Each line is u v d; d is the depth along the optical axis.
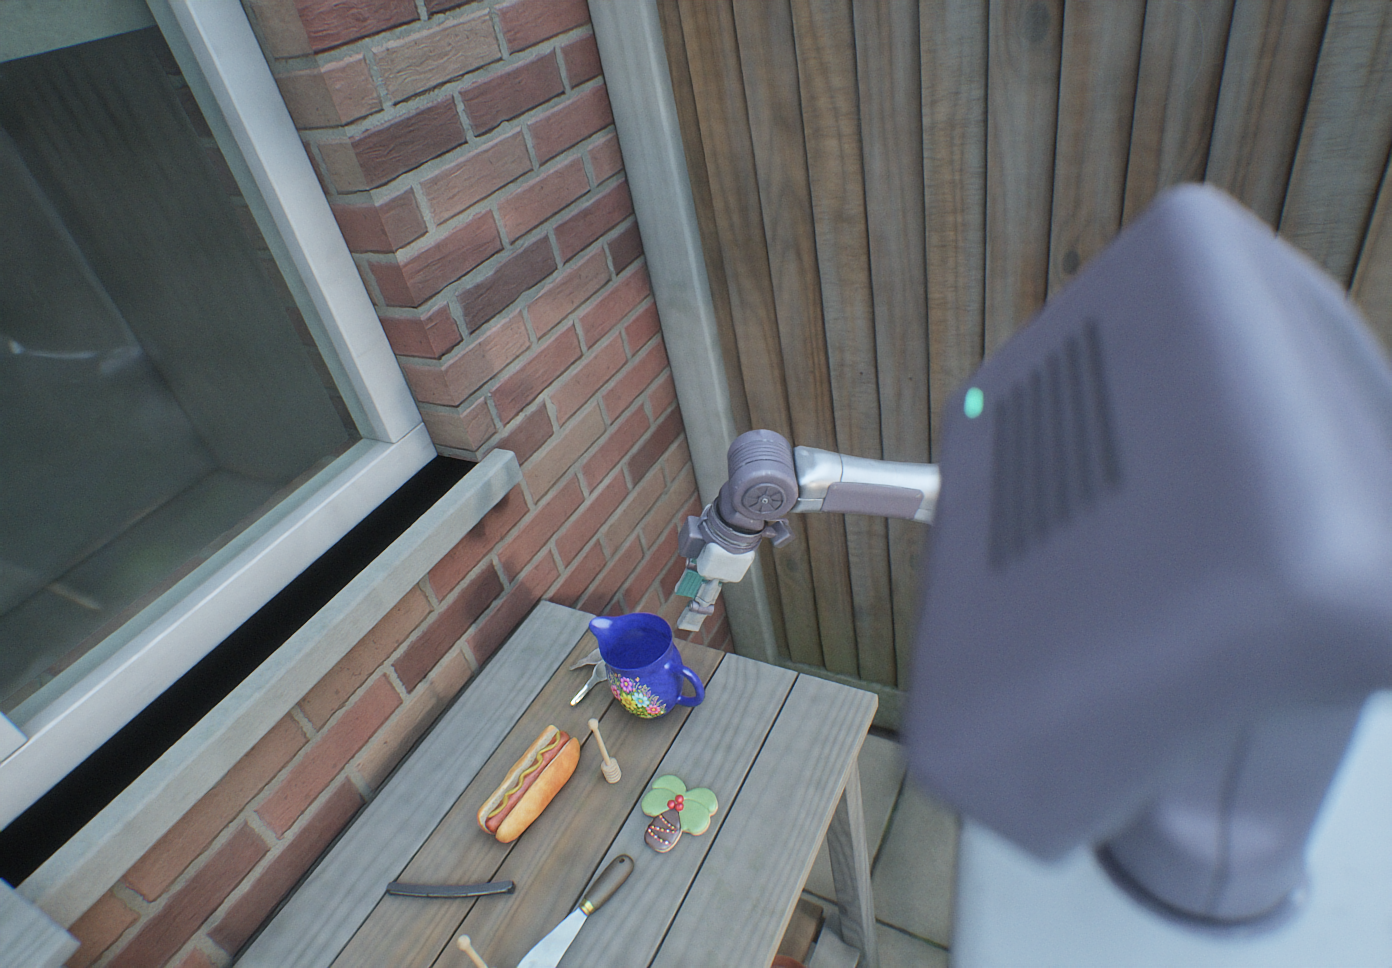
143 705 0.899
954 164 1.166
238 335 1.895
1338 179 0.971
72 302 2.016
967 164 1.160
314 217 0.995
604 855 0.964
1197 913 0.311
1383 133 0.932
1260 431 0.171
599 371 1.410
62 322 2.004
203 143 1.058
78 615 1.922
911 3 1.076
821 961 1.399
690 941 0.864
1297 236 1.021
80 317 2.036
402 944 0.916
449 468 1.191
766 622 1.957
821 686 1.097
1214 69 0.968
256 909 0.967
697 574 0.991
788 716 1.069
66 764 0.841
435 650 1.164
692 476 1.749
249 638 0.968
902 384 1.421
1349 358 0.213
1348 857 0.325
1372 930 0.304
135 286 1.989
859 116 1.194
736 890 0.898
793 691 1.099
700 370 1.569
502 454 1.195
